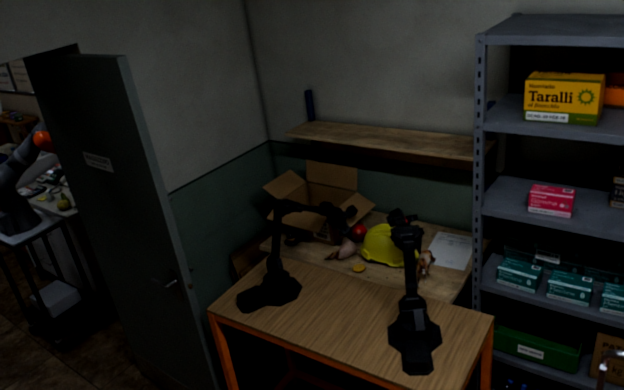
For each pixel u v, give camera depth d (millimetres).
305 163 3122
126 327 3028
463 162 2443
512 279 2096
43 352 3526
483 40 1709
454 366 1777
